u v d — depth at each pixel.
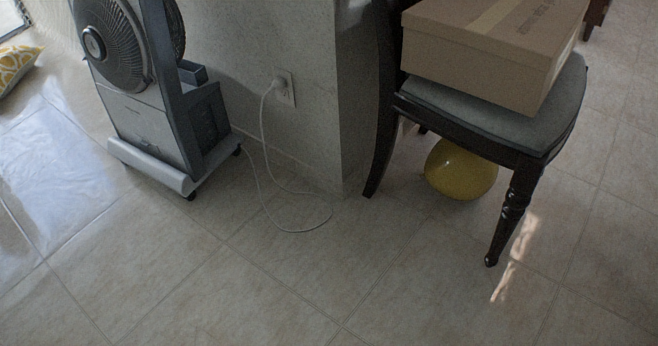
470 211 1.253
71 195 1.395
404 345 0.991
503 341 0.973
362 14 0.962
